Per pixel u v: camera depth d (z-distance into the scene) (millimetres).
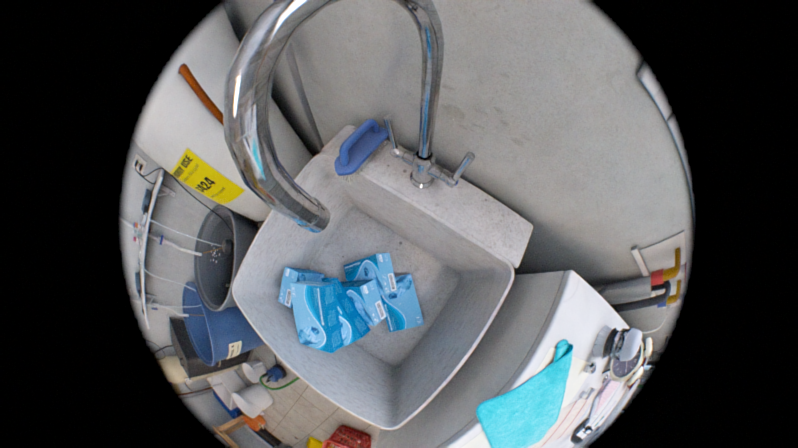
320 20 154
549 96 135
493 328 331
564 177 215
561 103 130
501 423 125
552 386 131
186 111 112
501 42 113
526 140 219
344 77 302
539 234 387
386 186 374
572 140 158
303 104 364
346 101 384
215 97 182
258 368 782
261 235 358
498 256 324
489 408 146
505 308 341
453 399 239
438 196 364
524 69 128
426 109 193
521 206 356
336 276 617
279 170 73
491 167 323
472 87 199
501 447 93
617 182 130
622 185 123
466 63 168
